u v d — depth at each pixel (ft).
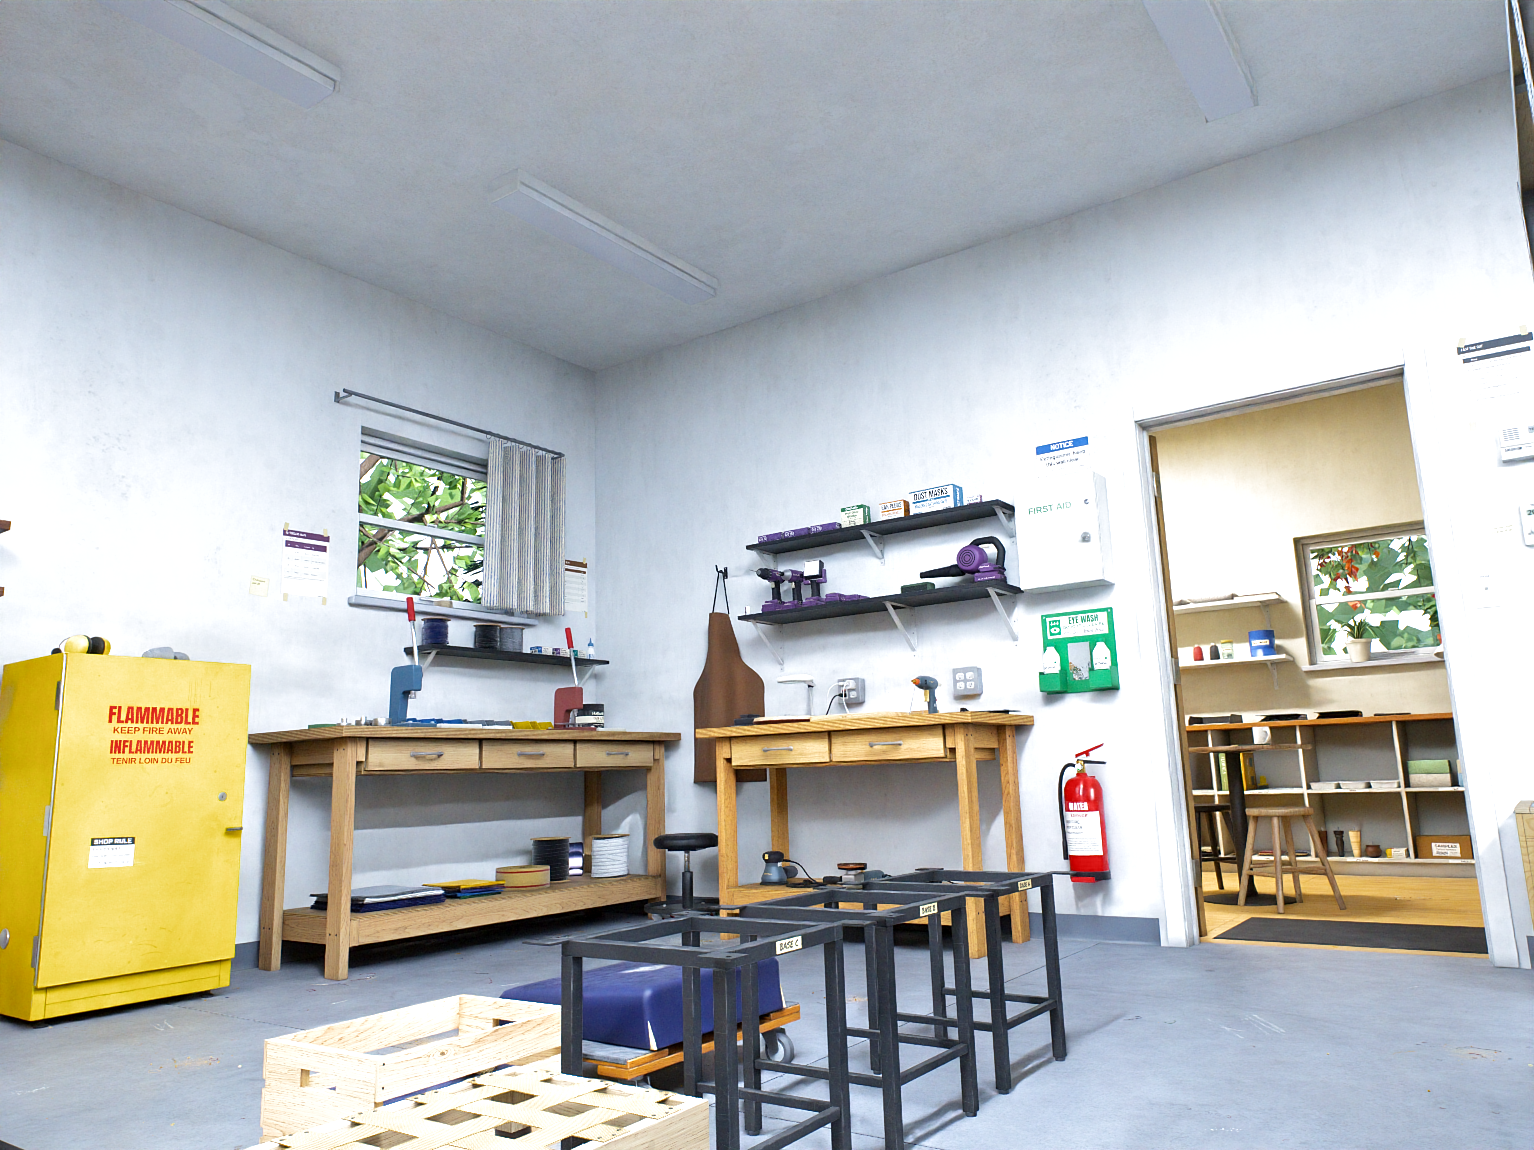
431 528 17.437
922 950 13.555
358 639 15.732
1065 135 13.406
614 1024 7.338
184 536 13.891
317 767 13.971
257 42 10.966
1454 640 11.922
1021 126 13.189
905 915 6.325
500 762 15.090
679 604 18.610
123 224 13.799
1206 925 14.876
